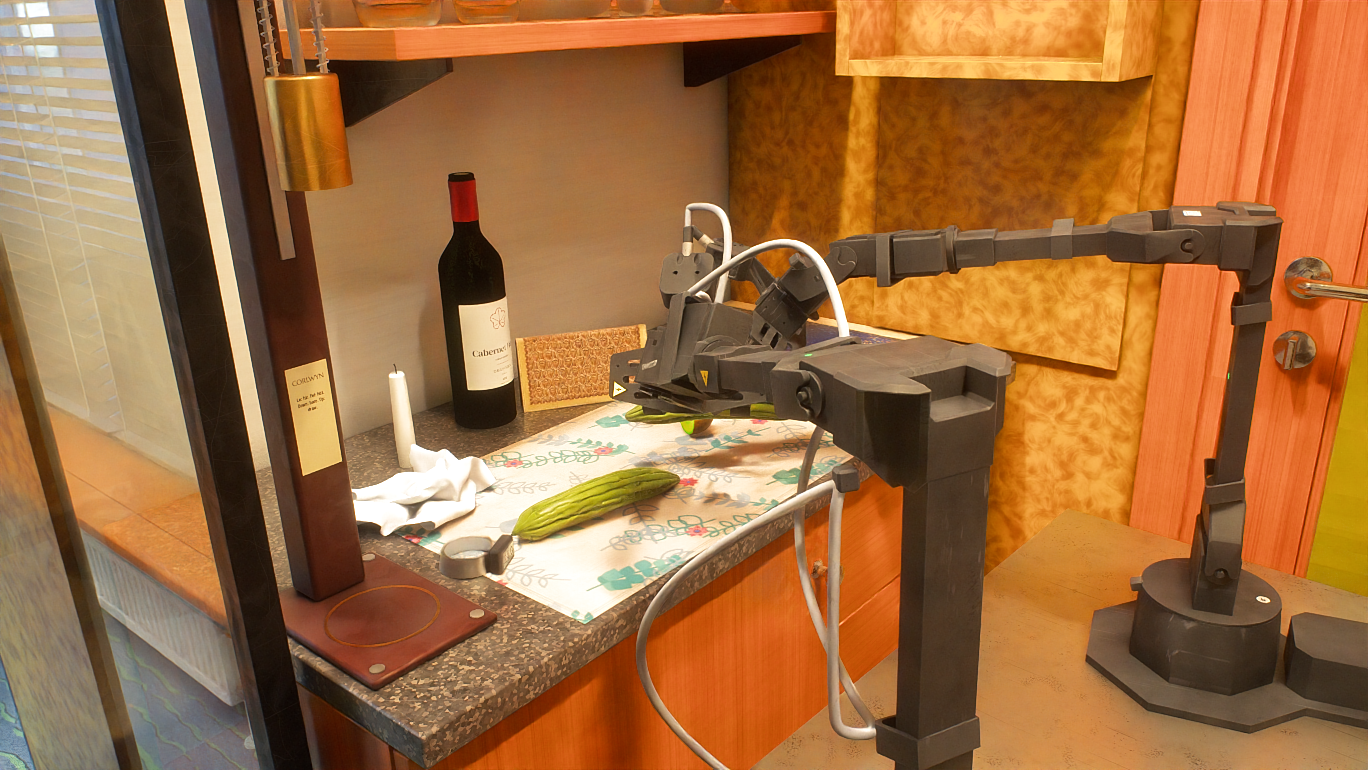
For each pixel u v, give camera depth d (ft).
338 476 2.837
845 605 4.073
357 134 3.845
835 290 2.223
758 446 3.877
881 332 5.178
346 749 2.662
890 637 4.467
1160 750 2.995
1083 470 4.770
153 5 2.065
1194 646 3.165
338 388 4.007
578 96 4.646
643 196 5.111
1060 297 4.575
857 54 4.504
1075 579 3.884
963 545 1.784
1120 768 2.930
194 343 2.270
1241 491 3.067
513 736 2.735
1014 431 4.937
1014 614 3.674
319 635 2.728
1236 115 3.908
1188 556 4.020
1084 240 3.017
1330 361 4.110
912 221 4.931
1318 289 3.877
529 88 4.422
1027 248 3.083
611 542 3.210
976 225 4.730
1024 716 3.152
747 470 3.680
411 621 2.779
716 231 5.615
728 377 2.305
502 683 2.556
